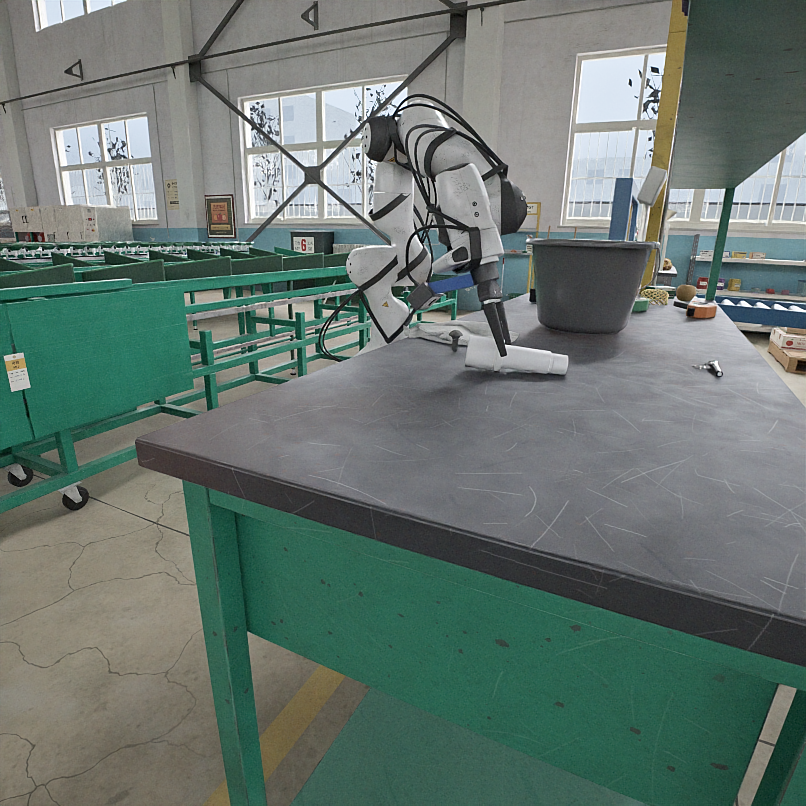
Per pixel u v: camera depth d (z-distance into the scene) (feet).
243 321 14.356
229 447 1.955
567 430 2.197
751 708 1.456
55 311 6.044
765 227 20.674
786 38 1.872
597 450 1.993
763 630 1.137
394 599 1.973
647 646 1.552
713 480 1.754
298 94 28.499
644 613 1.256
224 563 2.221
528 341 4.090
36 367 5.947
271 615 2.349
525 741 1.875
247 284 11.125
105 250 17.994
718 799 1.583
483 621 1.809
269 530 2.190
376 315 4.724
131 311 6.961
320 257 13.535
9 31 37.276
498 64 22.729
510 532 1.425
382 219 4.414
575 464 1.865
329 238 29.238
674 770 1.627
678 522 1.486
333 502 1.625
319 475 1.743
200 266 11.021
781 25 1.761
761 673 1.266
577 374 3.117
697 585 1.210
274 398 2.549
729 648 1.287
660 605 1.232
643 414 2.419
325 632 2.211
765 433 2.202
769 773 1.425
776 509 1.564
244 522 2.251
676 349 3.918
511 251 24.925
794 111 2.891
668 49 7.229
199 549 2.190
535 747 1.862
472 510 1.538
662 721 1.598
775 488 1.701
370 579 2.000
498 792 2.849
